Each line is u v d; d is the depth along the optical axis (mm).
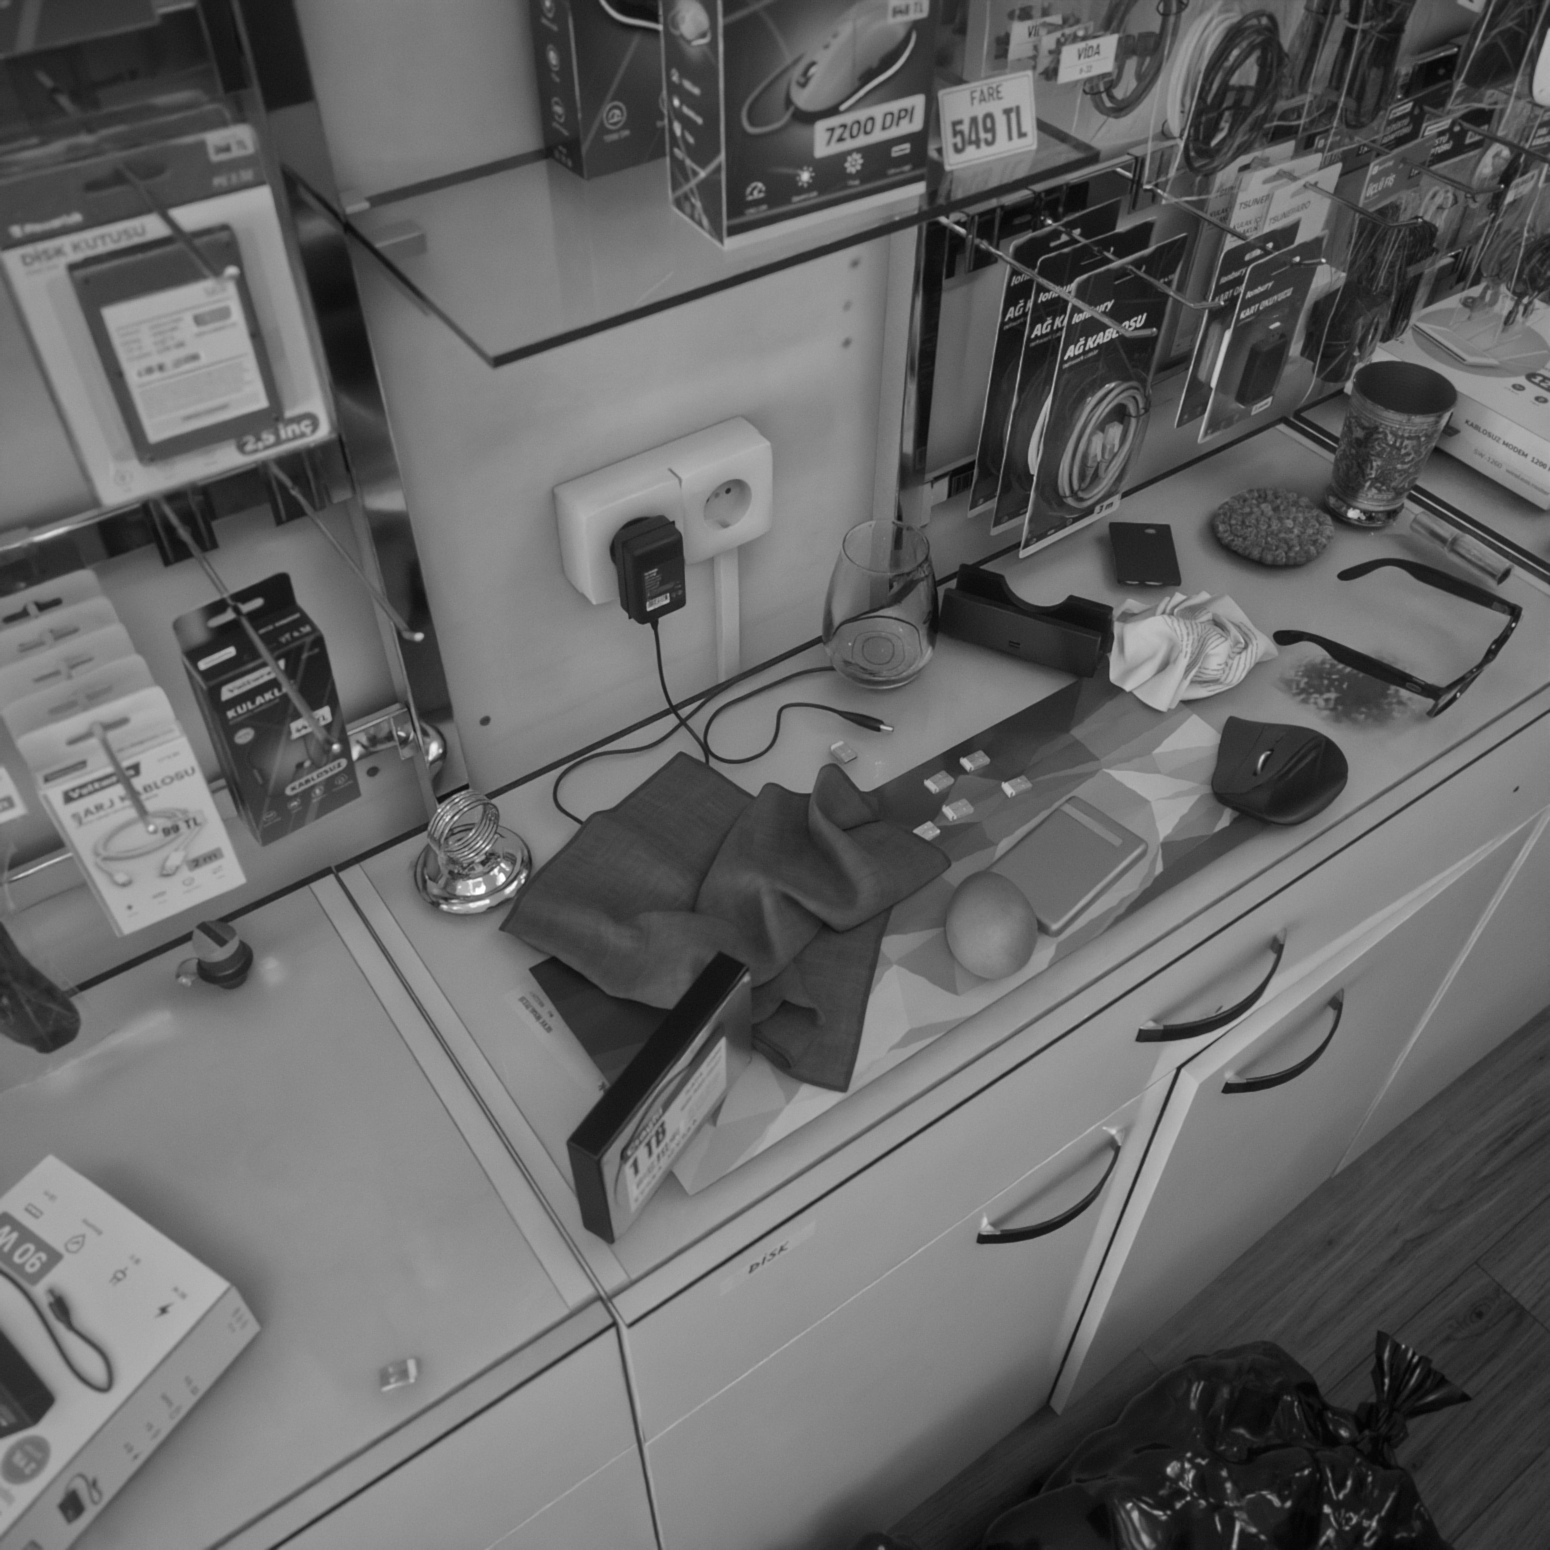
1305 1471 1362
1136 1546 1302
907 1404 1304
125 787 673
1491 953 1604
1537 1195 1922
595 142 772
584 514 954
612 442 981
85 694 741
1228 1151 1376
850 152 736
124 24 569
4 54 551
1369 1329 1797
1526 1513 1654
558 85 760
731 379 1010
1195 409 1132
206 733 930
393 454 849
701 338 971
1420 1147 1969
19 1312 743
